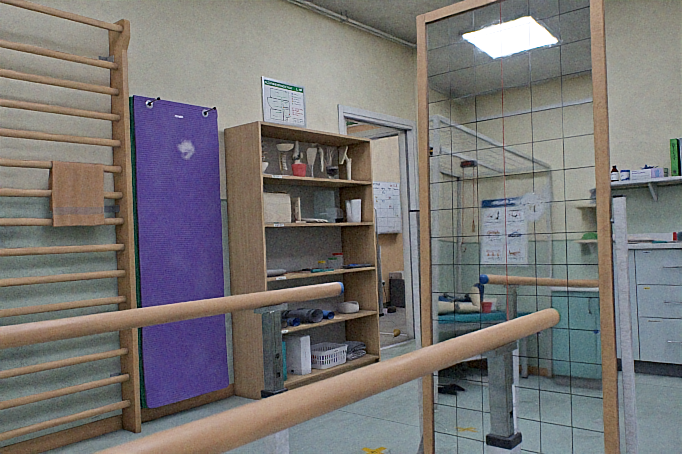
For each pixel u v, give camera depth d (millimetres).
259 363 3815
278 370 1594
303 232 4550
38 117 3093
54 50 3068
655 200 4480
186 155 3664
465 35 2117
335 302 4800
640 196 4562
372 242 4683
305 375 4088
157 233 3484
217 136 3851
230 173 3973
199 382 3654
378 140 8436
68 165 3080
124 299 3295
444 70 2167
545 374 1886
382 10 4979
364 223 4592
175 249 3573
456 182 2118
